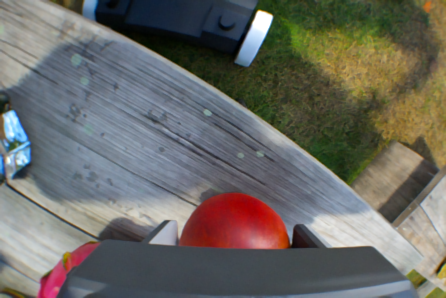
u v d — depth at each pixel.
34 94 0.081
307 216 0.179
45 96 0.085
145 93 0.106
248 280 0.051
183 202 0.151
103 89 0.097
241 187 0.153
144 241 0.086
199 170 0.140
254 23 0.491
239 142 0.135
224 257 0.060
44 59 0.072
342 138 0.942
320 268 0.058
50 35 0.065
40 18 0.056
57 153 0.108
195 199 0.152
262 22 0.496
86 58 0.083
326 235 0.196
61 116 0.097
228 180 0.148
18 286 0.170
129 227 0.154
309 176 0.158
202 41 0.505
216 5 0.432
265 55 0.705
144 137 0.121
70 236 0.147
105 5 0.343
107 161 0.122
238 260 0.059
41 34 0.062
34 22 0.055
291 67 0.748
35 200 0.120
